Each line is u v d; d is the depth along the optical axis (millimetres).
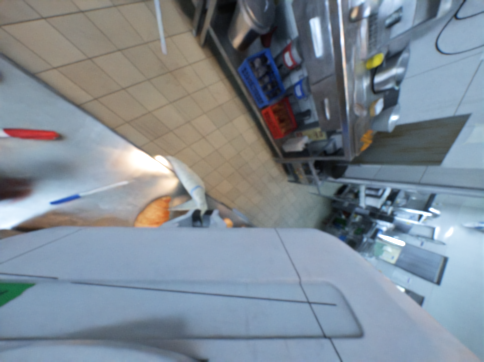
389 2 627
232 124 1235
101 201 255
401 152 1218
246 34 768
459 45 660
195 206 212
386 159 1354
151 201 304
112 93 761
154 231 74
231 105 1176
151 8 749
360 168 1575
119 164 254
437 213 2169
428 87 823
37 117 189
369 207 4449
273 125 1181
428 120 943
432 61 741
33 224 216
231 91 1139
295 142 1288
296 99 1198
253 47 947
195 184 187
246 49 924
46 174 209
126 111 815
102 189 245
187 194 348
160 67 842
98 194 250
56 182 217
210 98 1062
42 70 618
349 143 865
